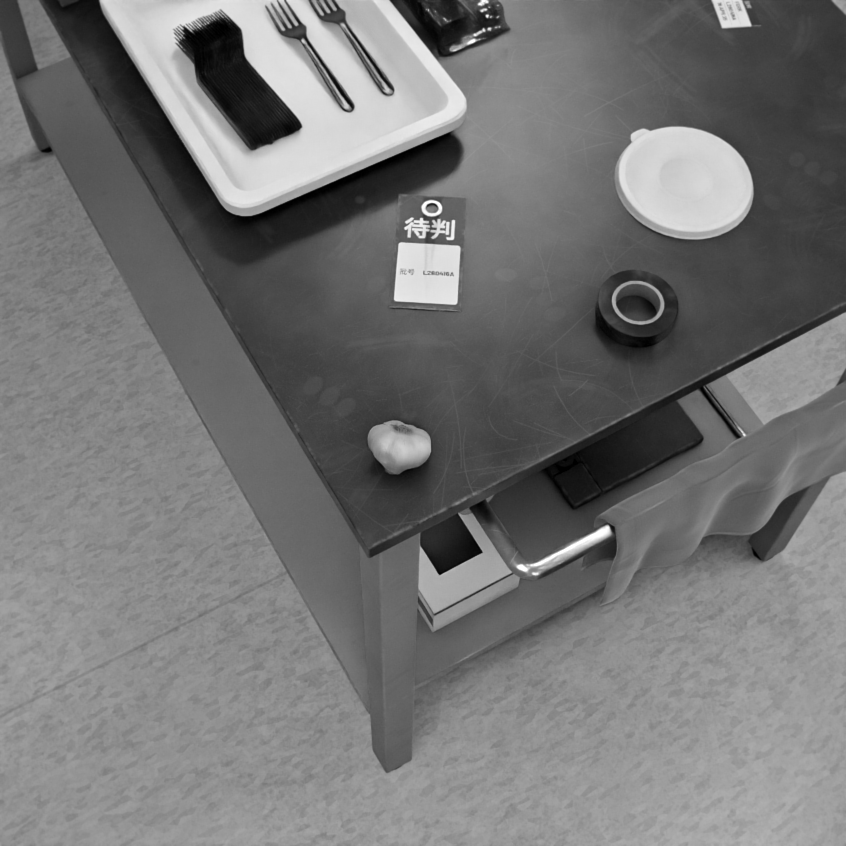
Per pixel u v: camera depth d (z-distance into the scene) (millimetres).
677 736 1845
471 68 1281
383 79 1260
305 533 1758
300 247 1178
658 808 1798
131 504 1989
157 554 1953
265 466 1802
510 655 1896
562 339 1140
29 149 2299
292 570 1733
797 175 1231
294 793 1796
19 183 2264
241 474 1795
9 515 1976
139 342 2120
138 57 1227
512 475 1080
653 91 1273
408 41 1242
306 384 1114
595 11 1321
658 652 1902
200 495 1999
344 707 1855
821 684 1884
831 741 1845
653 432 1824
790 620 1929
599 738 1842
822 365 2131
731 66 1292
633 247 1186
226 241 1179
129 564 1945
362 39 1286
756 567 1966
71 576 1933
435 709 1856
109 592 1924
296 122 1222
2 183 2263
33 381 2083
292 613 1917
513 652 1898
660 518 1133
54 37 2425
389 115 1244
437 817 1786
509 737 1840
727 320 1153
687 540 1204
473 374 1122
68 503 1987
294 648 1893
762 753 1836
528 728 1847
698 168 1222
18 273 2177
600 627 1918
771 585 1954
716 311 1157
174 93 1206
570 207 1205
